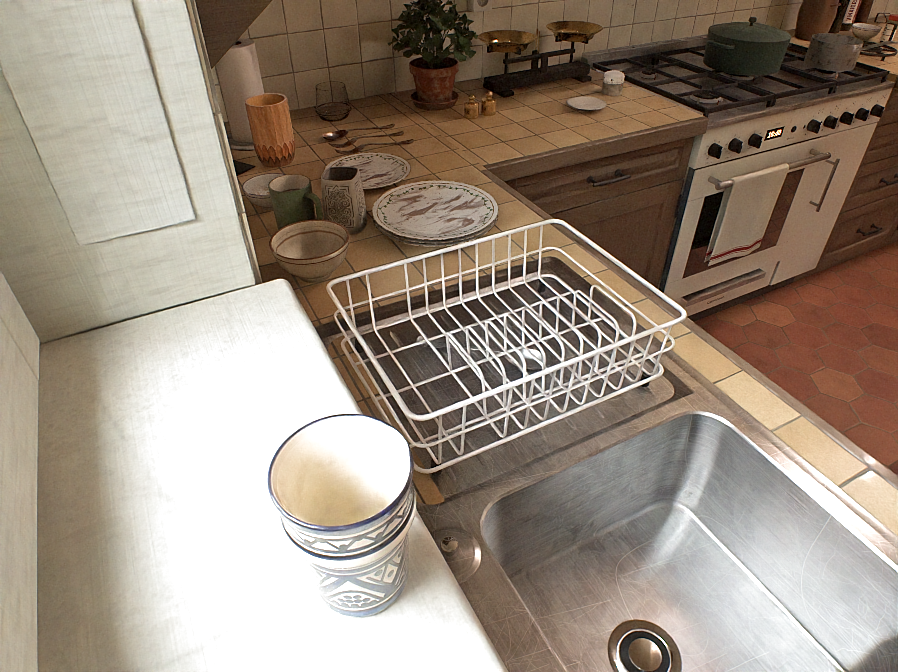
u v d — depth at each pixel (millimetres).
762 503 775
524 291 1040
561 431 794
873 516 679
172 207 560
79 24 449
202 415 504
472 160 1456
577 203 1664
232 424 496
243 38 1577
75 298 570
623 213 1776
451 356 911
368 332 920
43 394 524
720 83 2007
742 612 781
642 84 1887
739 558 835
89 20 450
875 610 665
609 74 1791
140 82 490
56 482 451
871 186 2368
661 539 866
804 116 1887
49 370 548
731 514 829
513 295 1029
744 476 792
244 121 1491
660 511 903
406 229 1154
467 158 1465
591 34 1813
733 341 2325
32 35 439
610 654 742
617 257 1878
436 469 717
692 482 876
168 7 474
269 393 524
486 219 1165
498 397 808
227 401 516
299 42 1648
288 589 386
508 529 755
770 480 755
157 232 571
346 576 332
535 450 770
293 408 510
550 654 569
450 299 1013
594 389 854
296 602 379
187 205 565
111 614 373
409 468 323
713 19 2271
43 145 483
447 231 1151
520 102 1778
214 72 1591
